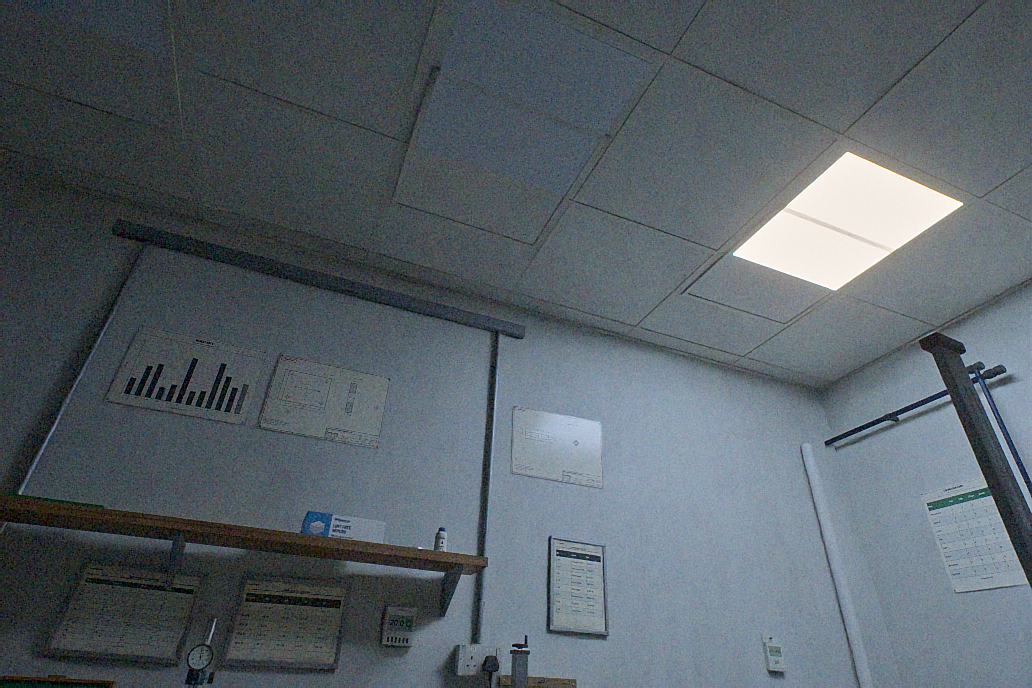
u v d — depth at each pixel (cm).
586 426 246.5
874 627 253.3
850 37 153.6
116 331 191.7
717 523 248.3
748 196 202.2
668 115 175.9
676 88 168.1
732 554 243.3
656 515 238.3
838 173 190.7
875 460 279.5
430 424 219.2
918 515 254.3
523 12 150.2
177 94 174.9
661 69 162.9
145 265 206.9
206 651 140.9
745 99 169.8
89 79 172.4
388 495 199.6
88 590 154.9
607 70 163.0
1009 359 235.1
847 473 292.1
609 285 248.0
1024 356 230.3
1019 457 218.5
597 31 154.4
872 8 147.1
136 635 154.1
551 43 156.9
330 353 217.8
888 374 283.9
